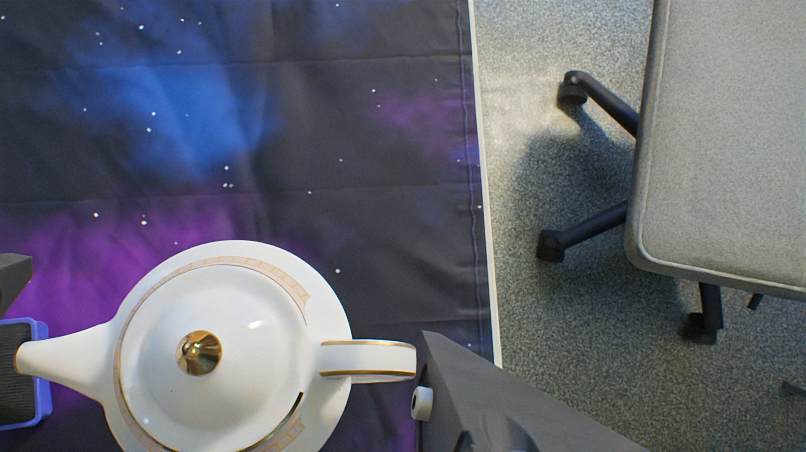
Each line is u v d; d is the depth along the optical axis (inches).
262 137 16.82
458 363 4.94
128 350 4.72
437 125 17.11
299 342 4.75
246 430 4.59
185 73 16.99
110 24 17.10
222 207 16.46
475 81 17.41
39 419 14.64
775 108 29.51
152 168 16.54
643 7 50.01
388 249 16.49
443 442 4.11
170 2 17.29
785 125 29.36
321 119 16.98
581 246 46.62
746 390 45.52
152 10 17.22
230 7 17.37
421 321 16.25
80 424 15.43
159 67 16.97
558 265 46.31
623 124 44.73
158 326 4.71
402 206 16.69
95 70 16.85
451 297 16.38
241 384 4.50
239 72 17.07
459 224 16.71
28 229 16.12
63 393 15.52
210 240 16.31
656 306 46.18
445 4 17.70
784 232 28.32
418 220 16.65
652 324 45.95
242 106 16.93
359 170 16.80
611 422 44.67
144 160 16.56
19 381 14.30
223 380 4.46
